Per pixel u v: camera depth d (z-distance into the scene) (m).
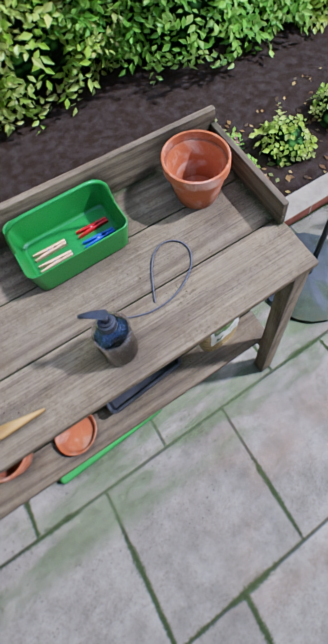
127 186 1.068
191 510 1.410
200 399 1.592
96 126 2.257
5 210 0.896
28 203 0.919
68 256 0.948
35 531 1.378
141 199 1.047
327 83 2.216
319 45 2.625
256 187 1.019
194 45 2.255
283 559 1.344
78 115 2.299
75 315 0.891
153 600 1.289
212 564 1.336
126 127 2.255
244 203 1.042
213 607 1.282
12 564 1.334
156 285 0.927
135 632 1.252
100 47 2.229
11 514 1.402
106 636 1.247
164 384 1.393
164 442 1.516
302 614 1.275
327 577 1.321
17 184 2.053
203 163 1.052
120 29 2.172
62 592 1.299
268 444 1.514
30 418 0.773
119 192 1.058
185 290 0.921
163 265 0.953
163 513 1.406
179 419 1.556
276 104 2.351
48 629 1.255
